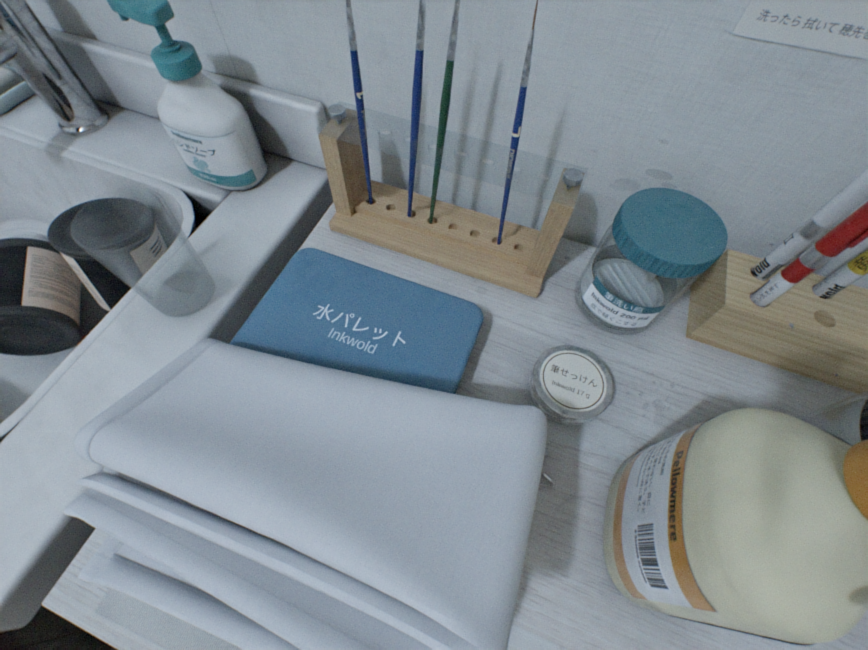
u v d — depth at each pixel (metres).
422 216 0.381
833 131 0.255
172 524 0.197
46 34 0.393
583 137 0.318
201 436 0.208
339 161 0.334
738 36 0.236
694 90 0.265
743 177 0.297
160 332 0.335
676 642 0.240
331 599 0.156
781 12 0.221
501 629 0.138
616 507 0.254
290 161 0.440
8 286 0.412
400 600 0.143
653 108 0.283
